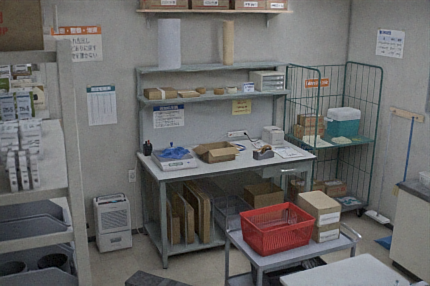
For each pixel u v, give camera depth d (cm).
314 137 415.1
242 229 261.1
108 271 372.3
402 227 358.8
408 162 414.7
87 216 411.3
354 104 478.2
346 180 496.3
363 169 475.7
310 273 233.0
